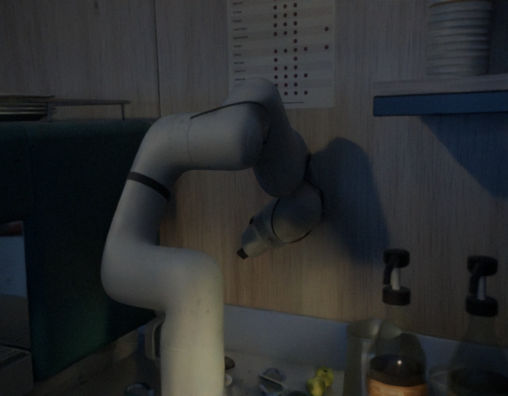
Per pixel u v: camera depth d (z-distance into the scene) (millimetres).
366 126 1021
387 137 1007
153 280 720
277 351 1142
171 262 720
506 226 944
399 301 725
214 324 722
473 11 775
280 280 1137
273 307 1152
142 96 1226
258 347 1160
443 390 882
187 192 1207
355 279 1067
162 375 741
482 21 781
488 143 939
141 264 736
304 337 1112
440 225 988
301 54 1054
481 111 703
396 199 1014
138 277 732
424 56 964
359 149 1032
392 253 723
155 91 1210
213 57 1138
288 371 1089
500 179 938
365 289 1061
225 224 1176
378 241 1038
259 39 1087
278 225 987
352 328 989
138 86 1227
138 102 1233
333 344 1087
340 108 1038
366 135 1023
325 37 1030
